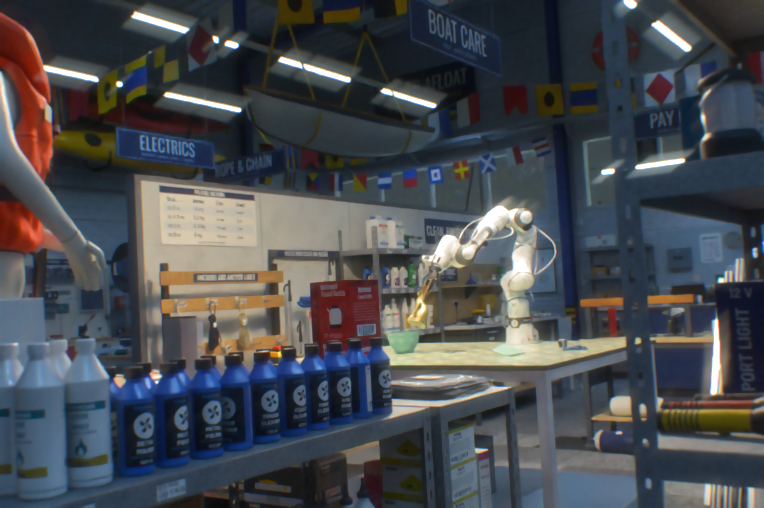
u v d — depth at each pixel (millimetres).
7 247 1689
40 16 11493
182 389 1580
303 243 6519
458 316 8344
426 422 2174
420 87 14635
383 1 6574
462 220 8633
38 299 1705
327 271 6736
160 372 1581
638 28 12273
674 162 10235
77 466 1405
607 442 5659
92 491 1381
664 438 1256
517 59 13543
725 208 1783
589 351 3435
